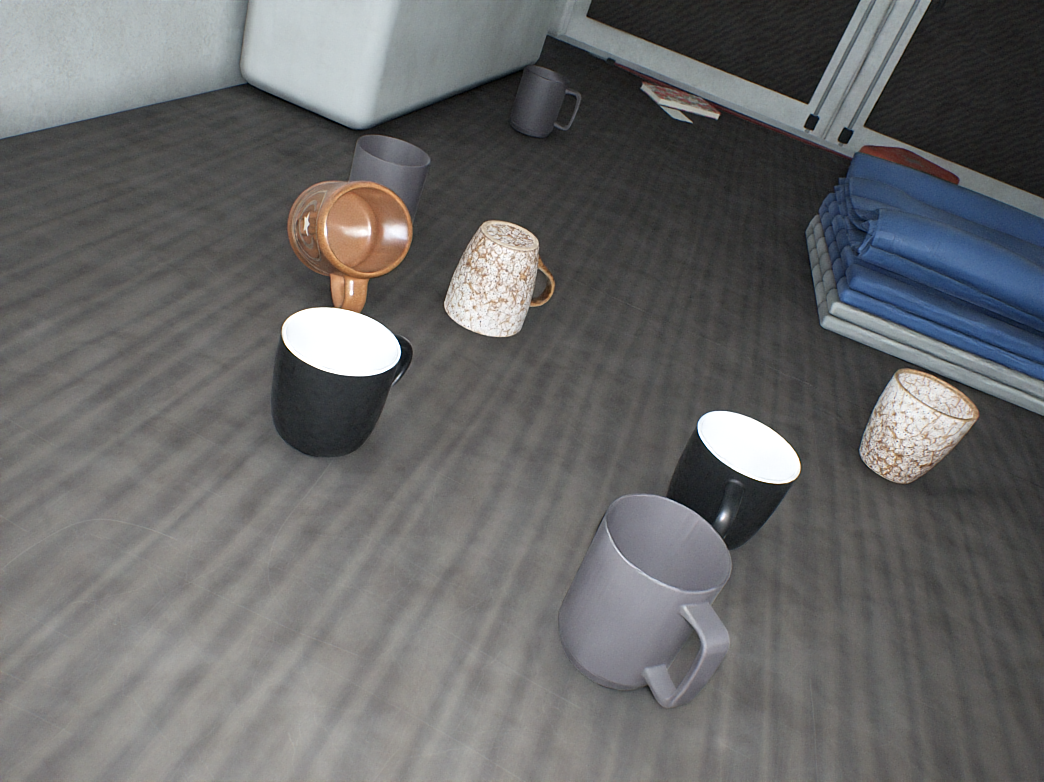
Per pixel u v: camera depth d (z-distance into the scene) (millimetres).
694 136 1938
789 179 1877
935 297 1190
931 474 944
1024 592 806
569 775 499
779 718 584
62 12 943
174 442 625
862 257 1193
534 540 657
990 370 1173
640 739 535
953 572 797
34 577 499
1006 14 2125
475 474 701
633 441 815
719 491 677
